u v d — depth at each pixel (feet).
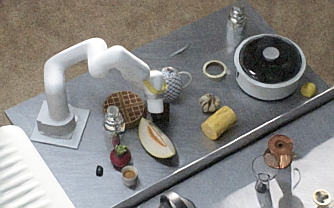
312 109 11.903
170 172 11.219
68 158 11.341
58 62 11.076
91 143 11.492
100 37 16.623
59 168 11.244
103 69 10.672
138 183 11.111
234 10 12.063
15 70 16.097
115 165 11.279
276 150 11.099
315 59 16.320
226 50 12.524
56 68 11.026
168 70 11.545
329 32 16.749
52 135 11.497
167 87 11.599
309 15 17.024
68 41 16.553
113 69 12.287
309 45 16.537
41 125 11.436
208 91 12.053
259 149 11.453
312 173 11.226
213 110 11.752
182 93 12.027
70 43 16.522
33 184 9.924
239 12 12.048
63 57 11.059
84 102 11.917
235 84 12.134
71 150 11.420
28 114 11.782
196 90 12.062
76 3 17.178
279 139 11.206
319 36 16.682
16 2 17.183
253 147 11.472
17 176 10.003
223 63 12.268
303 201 10.964
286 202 10.953
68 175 11.178
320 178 11.179
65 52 11.043
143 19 16.924
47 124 11.329
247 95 12.014
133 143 11.497
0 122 15.353
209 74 12.140
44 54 16.346
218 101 11.791
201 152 11.416
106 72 10.720
